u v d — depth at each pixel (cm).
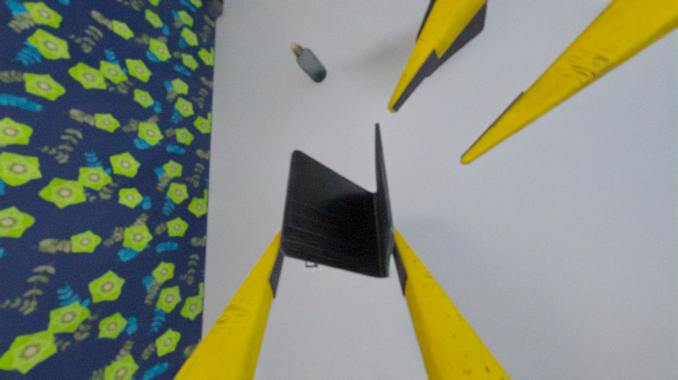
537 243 30.5
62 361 38.0
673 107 27.1
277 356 46.0
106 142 48.6
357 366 38.4
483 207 34.1
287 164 54.1
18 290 35.7
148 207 52.7
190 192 61.8
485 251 33.0
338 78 51.5
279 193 53.6
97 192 45.8
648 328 25.1
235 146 64.6
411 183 39.7
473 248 33.8
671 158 26.5
